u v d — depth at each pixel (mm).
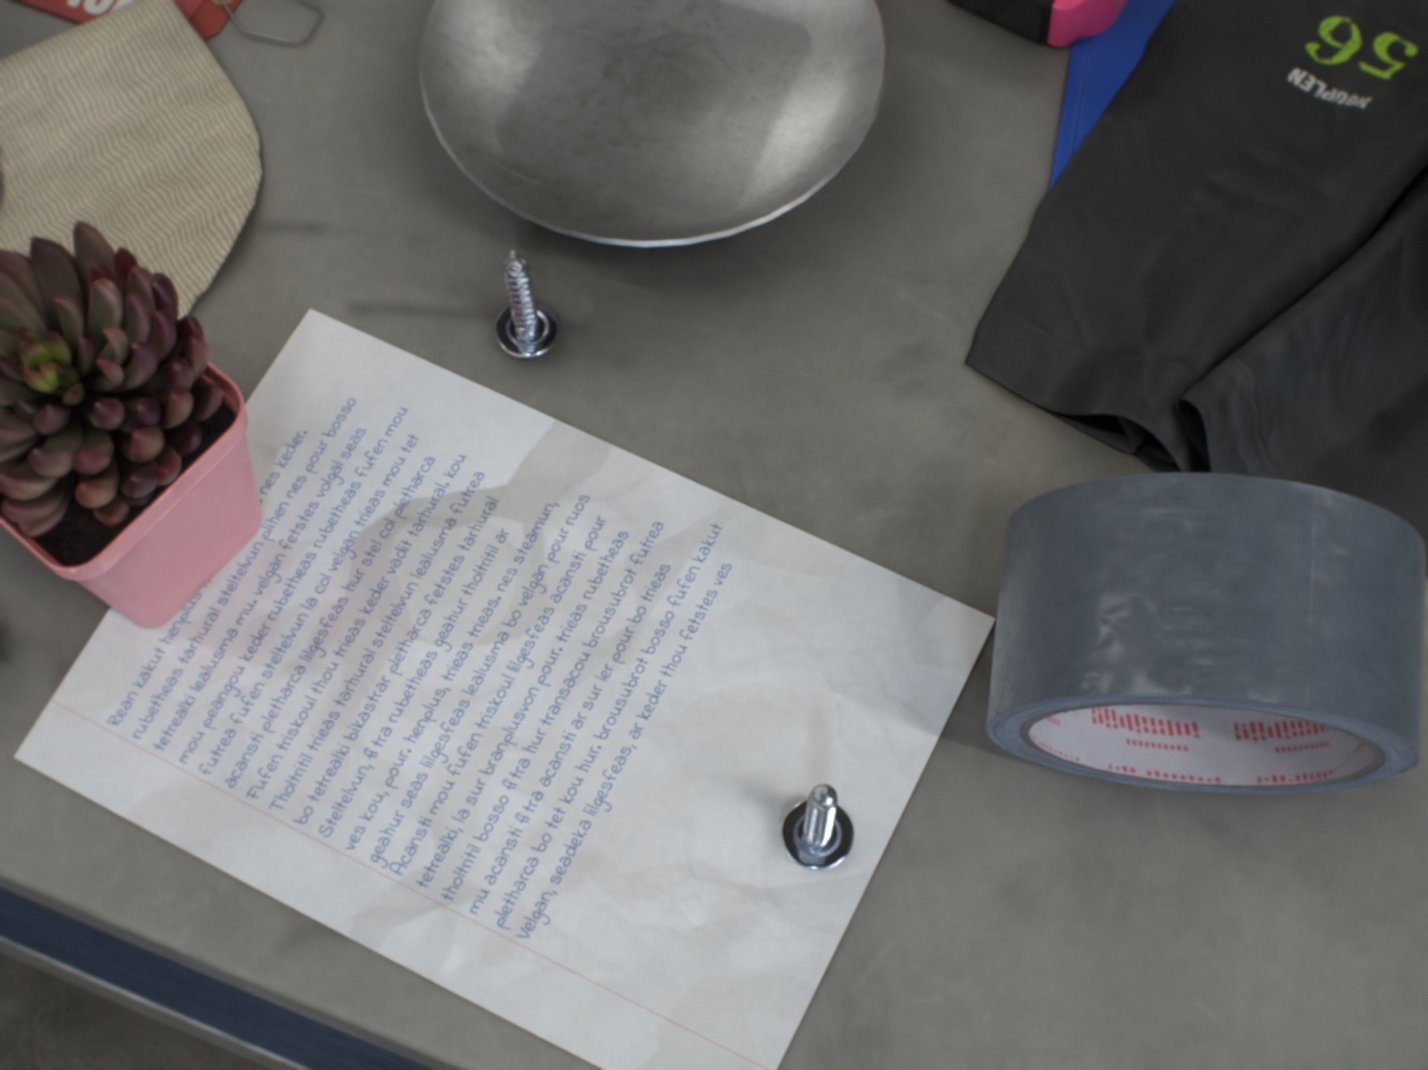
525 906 535
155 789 547
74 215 620
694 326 608
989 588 573
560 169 615
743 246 620
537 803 546
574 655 564
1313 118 633
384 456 589
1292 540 455
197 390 515
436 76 607
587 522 581
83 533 513
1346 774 505
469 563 575
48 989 1465
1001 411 597
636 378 601
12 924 1169
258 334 607
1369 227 594
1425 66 641
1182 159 629
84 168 627
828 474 588
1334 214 590
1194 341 576
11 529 501
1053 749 525
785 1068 518
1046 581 479
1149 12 656
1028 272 614
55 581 573
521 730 555
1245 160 626
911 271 616
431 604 570
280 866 539
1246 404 570
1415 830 544
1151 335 586
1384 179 593
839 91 618
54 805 546
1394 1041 521
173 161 628
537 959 529
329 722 556
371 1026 523
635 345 605
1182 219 617
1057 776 551
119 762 550
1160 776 539
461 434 592
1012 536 503
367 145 635
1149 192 624
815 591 572
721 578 574
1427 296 607
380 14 657
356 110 641
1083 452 591
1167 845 543
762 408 597
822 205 626
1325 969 529
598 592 572
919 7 658
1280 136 630
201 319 609
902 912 535
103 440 498
